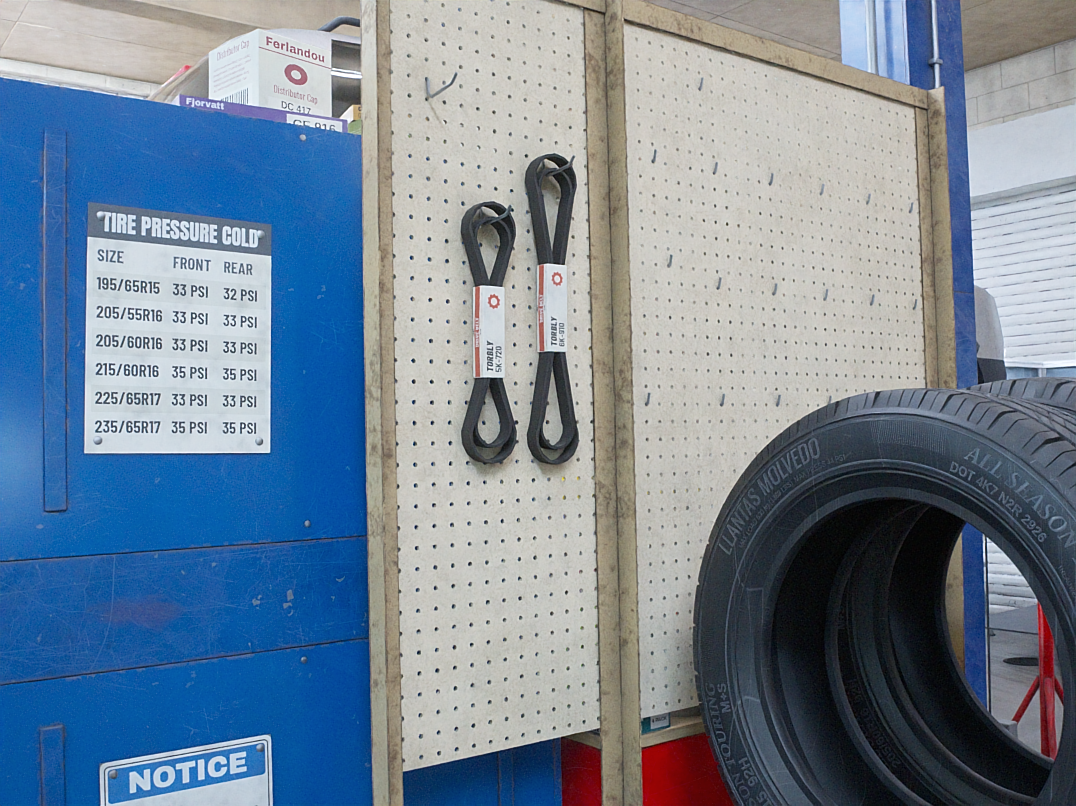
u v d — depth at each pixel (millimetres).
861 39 3277
